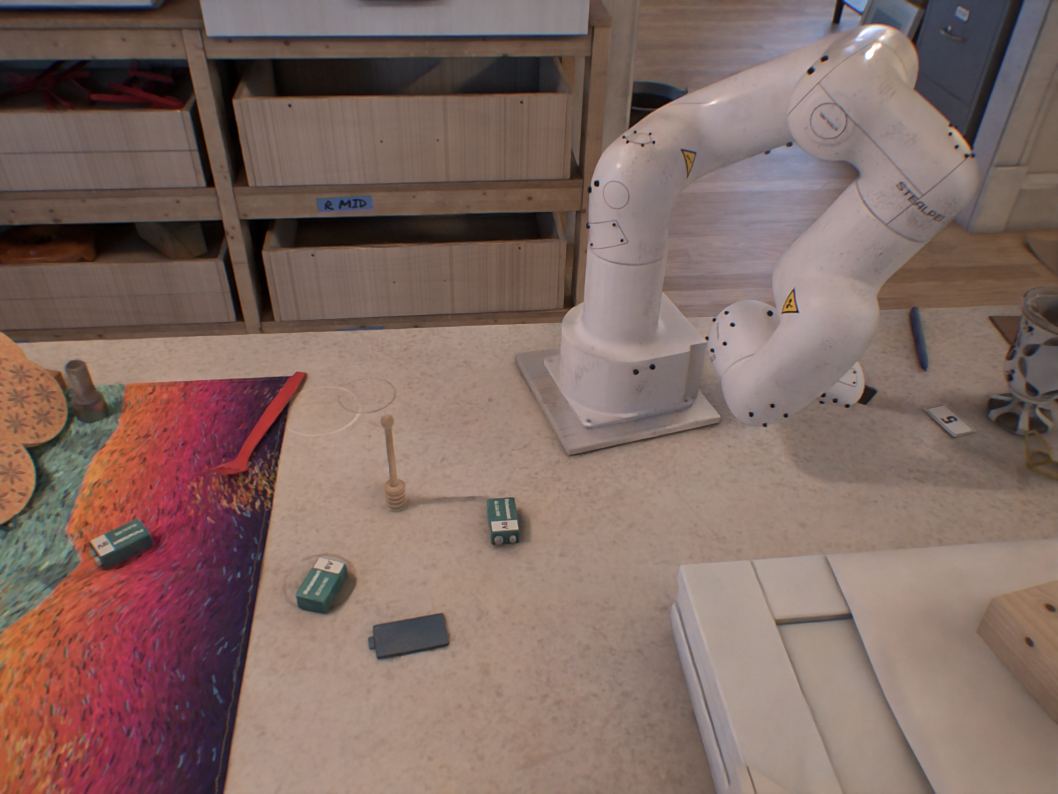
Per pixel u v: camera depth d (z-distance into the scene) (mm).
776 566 682
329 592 735
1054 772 554
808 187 3225
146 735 648
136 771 626
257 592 755
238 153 2555
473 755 643
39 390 901
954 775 551
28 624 721
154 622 726
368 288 2237
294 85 2404
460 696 681
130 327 2231
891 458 912
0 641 708
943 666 616
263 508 831
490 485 865
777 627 645
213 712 664
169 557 781
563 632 730
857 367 879
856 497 865
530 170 2088
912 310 1125
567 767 638
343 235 2598
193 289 2187
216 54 1848
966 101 2915
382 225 2654
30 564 771
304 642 716
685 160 827
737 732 570
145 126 1926
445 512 835
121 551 767
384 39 1865
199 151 1984
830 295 728
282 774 628
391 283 2236
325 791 619
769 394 788
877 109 659
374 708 671
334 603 748
